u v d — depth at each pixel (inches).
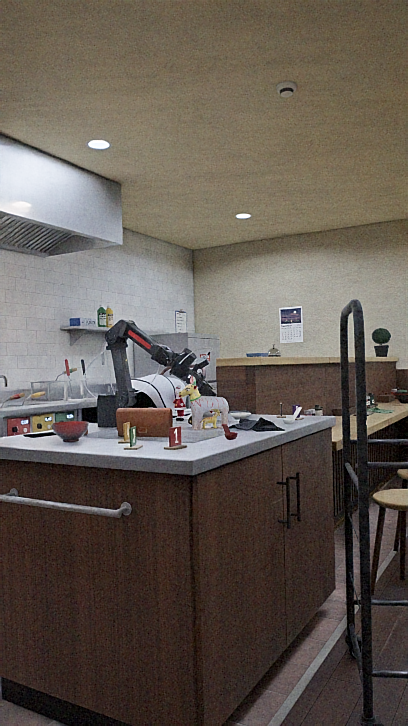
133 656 59.96
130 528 59.95
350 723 65.49
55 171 140.46
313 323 230.74
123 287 213.84
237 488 64.03
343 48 95.44
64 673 65.02
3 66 98.07
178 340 207.13
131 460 58.80
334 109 118.70
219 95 111.24
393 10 85.18
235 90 109.37
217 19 86.48
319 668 77.72
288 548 76.98
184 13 84.76
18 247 166.75
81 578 63.51
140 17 85.43
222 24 87.81
